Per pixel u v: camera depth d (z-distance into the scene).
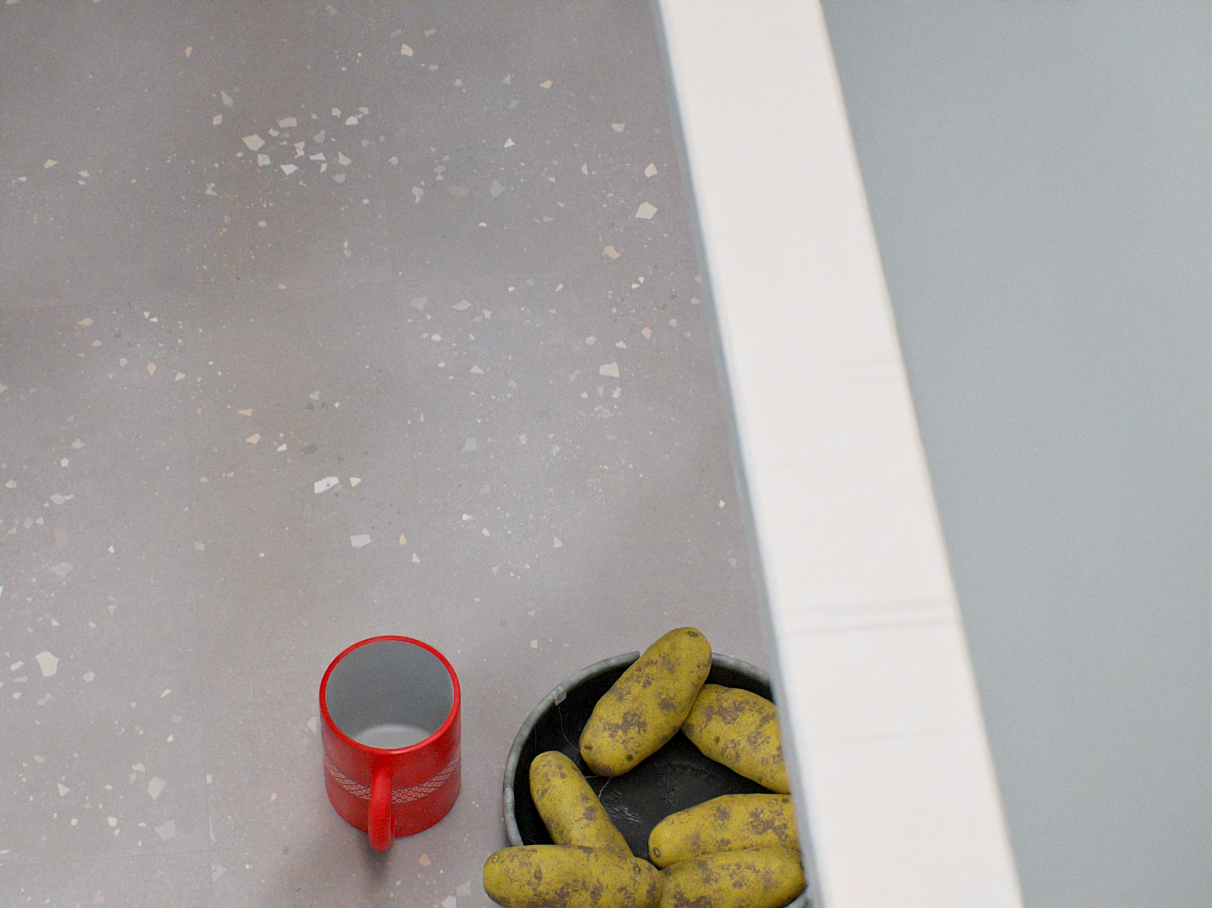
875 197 1.848
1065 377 1.424
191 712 1.818
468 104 2.116
